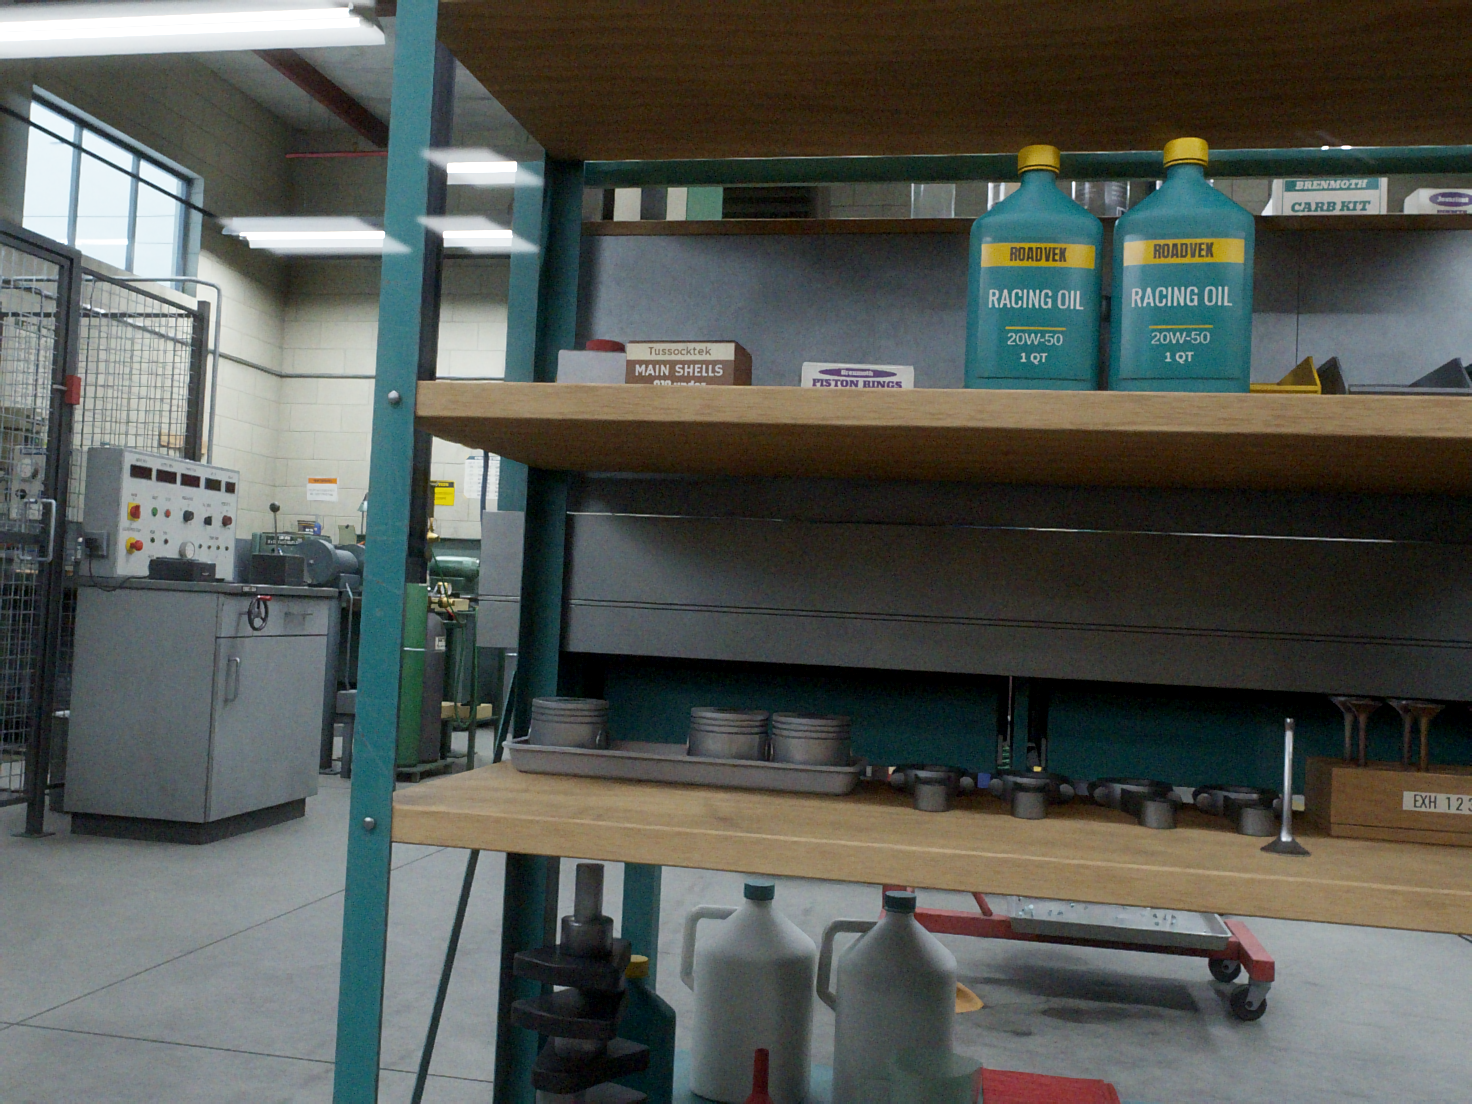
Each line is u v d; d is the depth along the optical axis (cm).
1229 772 152.1
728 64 127.0
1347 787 121.2
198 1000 291.7
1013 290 113.3
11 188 719.5
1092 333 113.1
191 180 890.7
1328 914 99.4
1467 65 119.5
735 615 152.8
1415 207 153.0
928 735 158.7
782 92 133.2
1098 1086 194.0
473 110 931.3
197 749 463.6
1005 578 147.2
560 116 142.8
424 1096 242.3
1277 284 144.5
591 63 128.3
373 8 546.0
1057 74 125.7
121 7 557.1
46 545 466.8
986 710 157.6
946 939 379.6
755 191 775.4
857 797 132.3
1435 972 368.5
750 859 107.9
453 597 714.1
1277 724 151.4
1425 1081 276.9
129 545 480.0
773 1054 184.1
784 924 190.4
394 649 114.3
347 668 665.8
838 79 129.3
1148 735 154.0
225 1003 290.5
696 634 153.6
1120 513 146.5
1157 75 124.8
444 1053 265.5
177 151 859.8
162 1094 237.3
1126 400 104.0
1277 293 144.5
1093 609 145.2
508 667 899.5
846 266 153.6
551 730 138.9
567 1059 135.5
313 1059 258.6
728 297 156.1
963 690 158.2
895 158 153.3
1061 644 145.8
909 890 370.9
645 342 119.6
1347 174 144.0
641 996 171.4
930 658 148.4
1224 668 142.5
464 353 965.5
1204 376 109.0
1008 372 113.1
